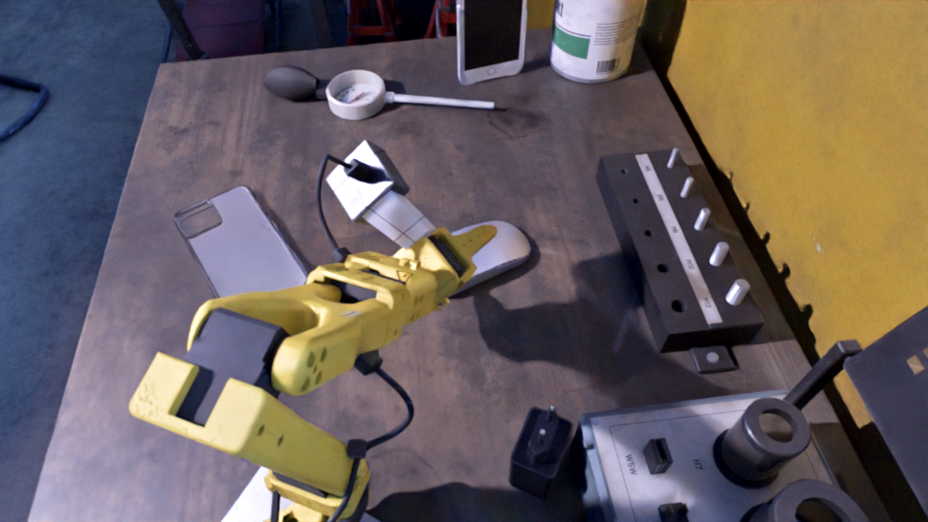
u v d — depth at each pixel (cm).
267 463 23.9
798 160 52.5
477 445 47.3
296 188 64.6
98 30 241.9
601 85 73.4
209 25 220.8
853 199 46.4
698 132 69.9
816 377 36.5
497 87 73.8
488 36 69.9
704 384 49.7
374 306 32.0
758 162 58.5
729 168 64.0
